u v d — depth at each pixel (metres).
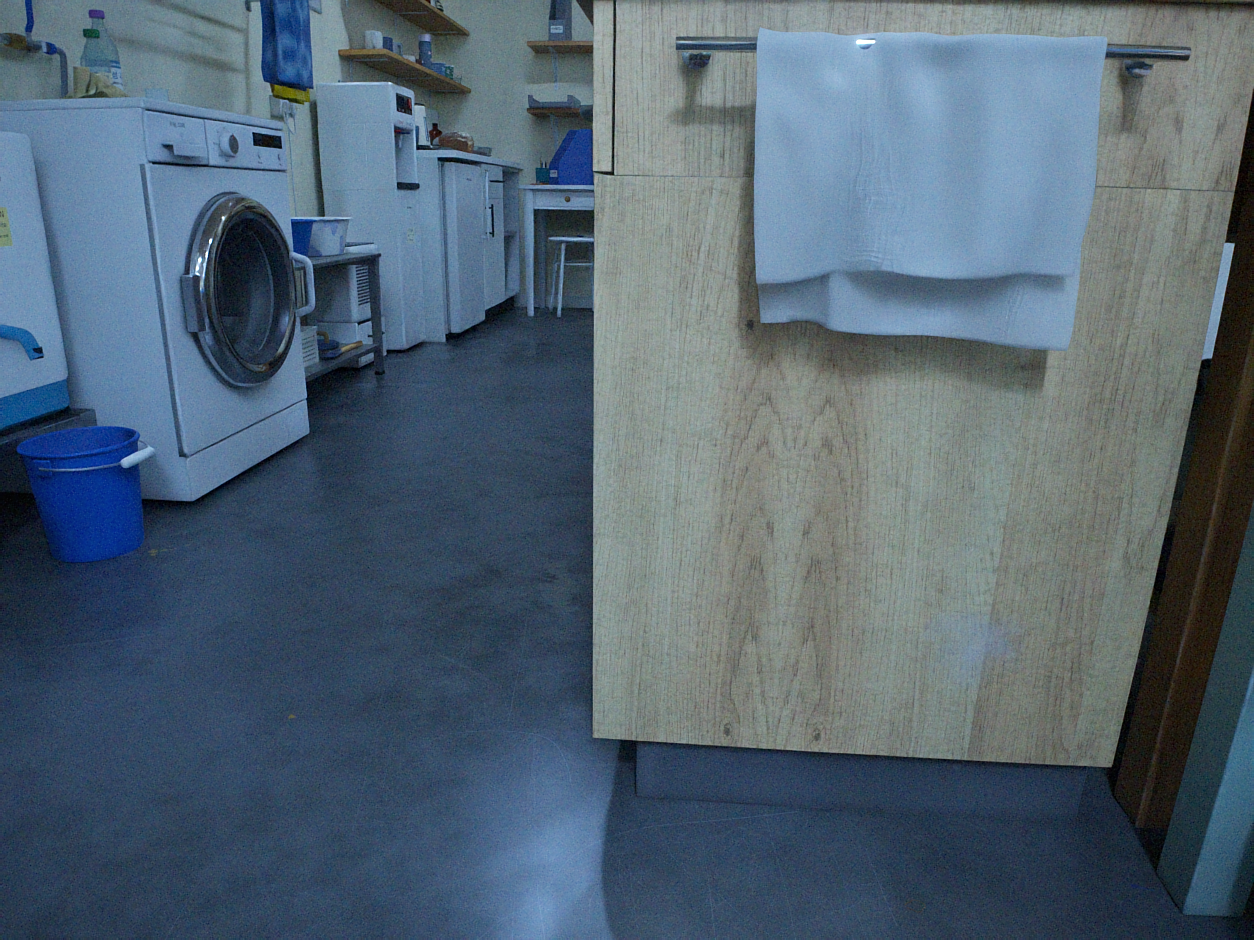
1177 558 0.895
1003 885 0.871
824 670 0.909
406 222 3.765
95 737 1.086
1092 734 0.904
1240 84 0.707
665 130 0.763
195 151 1.785
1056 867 0.895
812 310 0.759
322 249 3.052
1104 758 0.911
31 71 2.065
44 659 1.267
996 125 0.664
